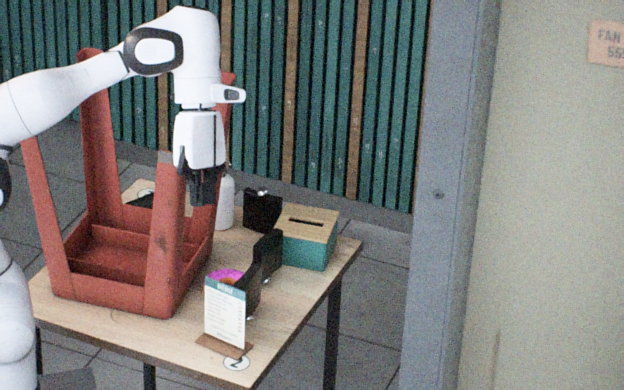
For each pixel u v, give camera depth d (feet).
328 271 11.416
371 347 14.498
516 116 6.045
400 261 15.730
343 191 16.222
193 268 11.083
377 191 16.027
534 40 5.857
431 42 5.708
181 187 10.150
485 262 6.437
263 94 15.997
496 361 6.665
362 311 14.976
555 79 5.902
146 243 11.394
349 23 15.187
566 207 6.156
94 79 9.510
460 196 5.986
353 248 11.688
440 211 6.056
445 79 5.761
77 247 11.356
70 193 16.570
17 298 9.861
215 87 9.226
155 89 16.520
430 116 5.864
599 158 5.992
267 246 11.046
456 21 5.626
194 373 10.389
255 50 15.766
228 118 10.926
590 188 6.072
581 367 6.505
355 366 14.245
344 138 15.870
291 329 10.796
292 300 11.089
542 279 6.367
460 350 6.690
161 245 10.408
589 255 6.223
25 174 16.859
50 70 9.297
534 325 6.495
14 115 9.121
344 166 16.045
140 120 16.798
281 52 15.658
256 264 10.798
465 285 6.453
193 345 10.596
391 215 16.136
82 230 11.411
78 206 16.359
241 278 10.647
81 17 16.546
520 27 5.853
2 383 10.129
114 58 9.532
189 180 9.312
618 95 5.831
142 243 11.405
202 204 9.344
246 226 11.848
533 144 6.076
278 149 16.261
